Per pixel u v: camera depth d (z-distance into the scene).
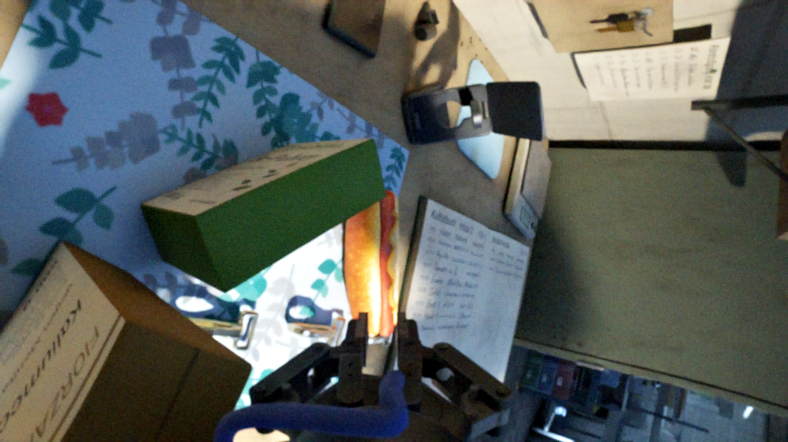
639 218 0.770
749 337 0.597
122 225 0.234
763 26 0.437
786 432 4.439
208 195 0.213
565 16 0.476
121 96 0.224
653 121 0.729
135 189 0.239
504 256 0.700
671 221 0.726
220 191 0.216
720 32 0.462
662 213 0.741
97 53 0.209
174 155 0.258
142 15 0.226
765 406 0.565
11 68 0.179
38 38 0.186
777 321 0.580
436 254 0.516
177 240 0.210
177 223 0.198
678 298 0.684
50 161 0.197
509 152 0.709
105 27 0.211
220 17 0.271
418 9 0.460
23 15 0.182
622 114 0.744
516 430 3.860
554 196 0.907
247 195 0.199
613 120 0.779
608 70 0.571
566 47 0.539
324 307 0.384
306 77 0.342
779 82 0.517
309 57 0.342
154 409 0.102
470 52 0.568
